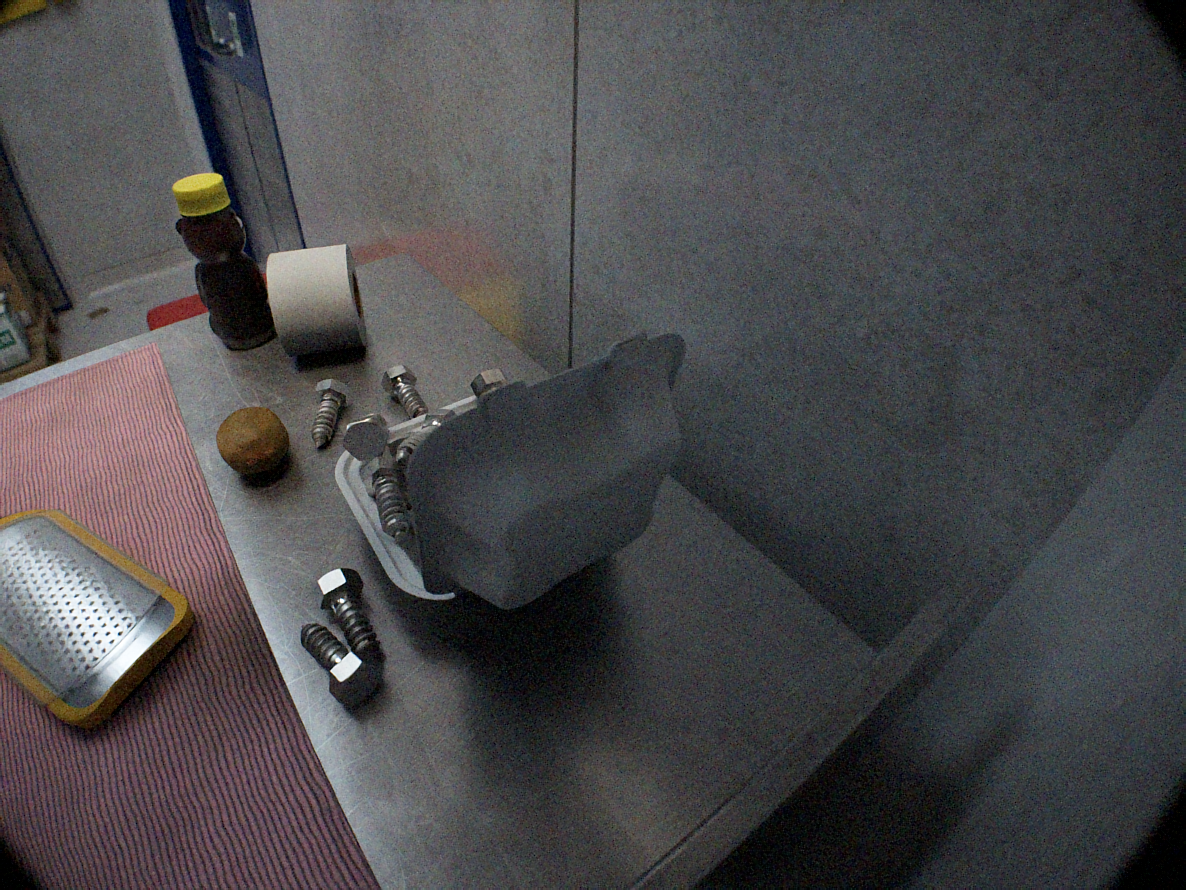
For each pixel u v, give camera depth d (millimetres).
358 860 254
